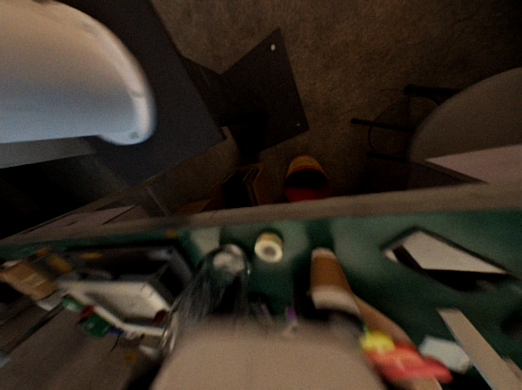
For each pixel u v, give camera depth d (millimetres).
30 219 1791
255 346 76
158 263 399
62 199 1674
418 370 274
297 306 136
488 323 267
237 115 438
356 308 190
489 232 196
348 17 639
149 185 1148
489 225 192
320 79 744
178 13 750
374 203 238
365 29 644
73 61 130
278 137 904
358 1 616
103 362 834
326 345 78
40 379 886
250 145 966
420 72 671
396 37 639
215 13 719
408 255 228
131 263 429
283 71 750
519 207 178
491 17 582
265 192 963
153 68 162
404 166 851
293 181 978
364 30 646
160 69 161
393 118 759
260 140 936
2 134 115
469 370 340
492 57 622
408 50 649
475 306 256
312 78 748
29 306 1421
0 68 102
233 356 71
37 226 699
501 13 576
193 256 378
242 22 712
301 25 675
